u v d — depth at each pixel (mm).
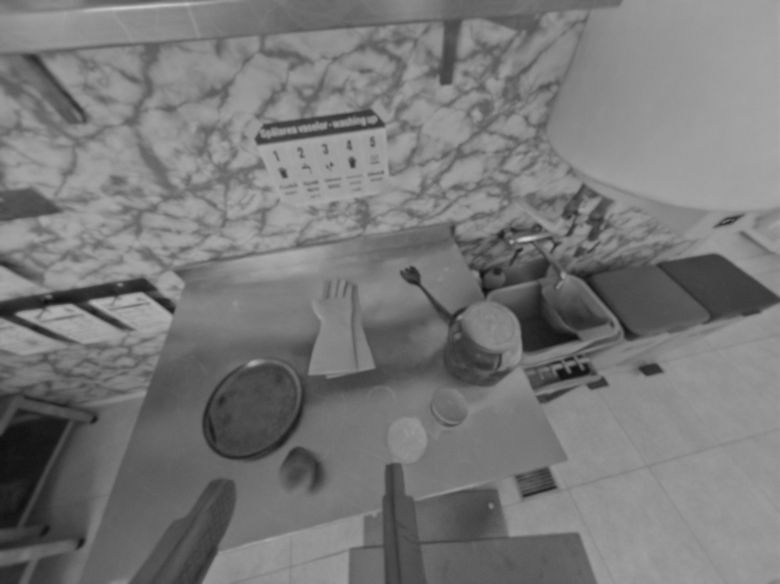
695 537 1083
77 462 1307
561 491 1185
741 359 1524
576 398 1421
